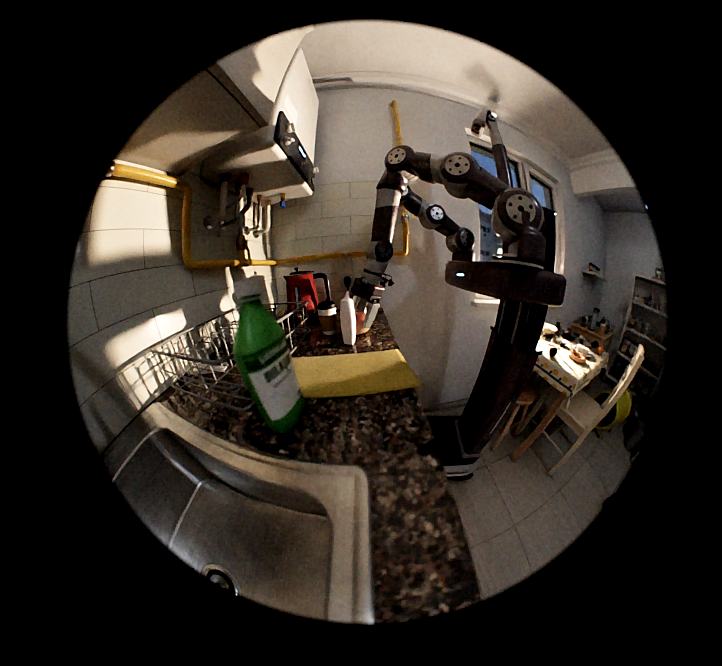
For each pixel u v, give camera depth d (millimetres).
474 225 707
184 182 146
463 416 706
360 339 488
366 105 422
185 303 270
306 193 536
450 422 795
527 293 226
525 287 224
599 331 575
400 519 80
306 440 173
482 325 919
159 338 185
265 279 699
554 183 515
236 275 488
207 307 356
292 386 192
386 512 89
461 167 199
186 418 145
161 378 175
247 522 97
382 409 232
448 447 638
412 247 761
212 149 126
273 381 158
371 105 422
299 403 206
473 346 971
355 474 130
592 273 594
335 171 608
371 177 627
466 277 347
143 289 136
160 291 186
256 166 275
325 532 120
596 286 779
